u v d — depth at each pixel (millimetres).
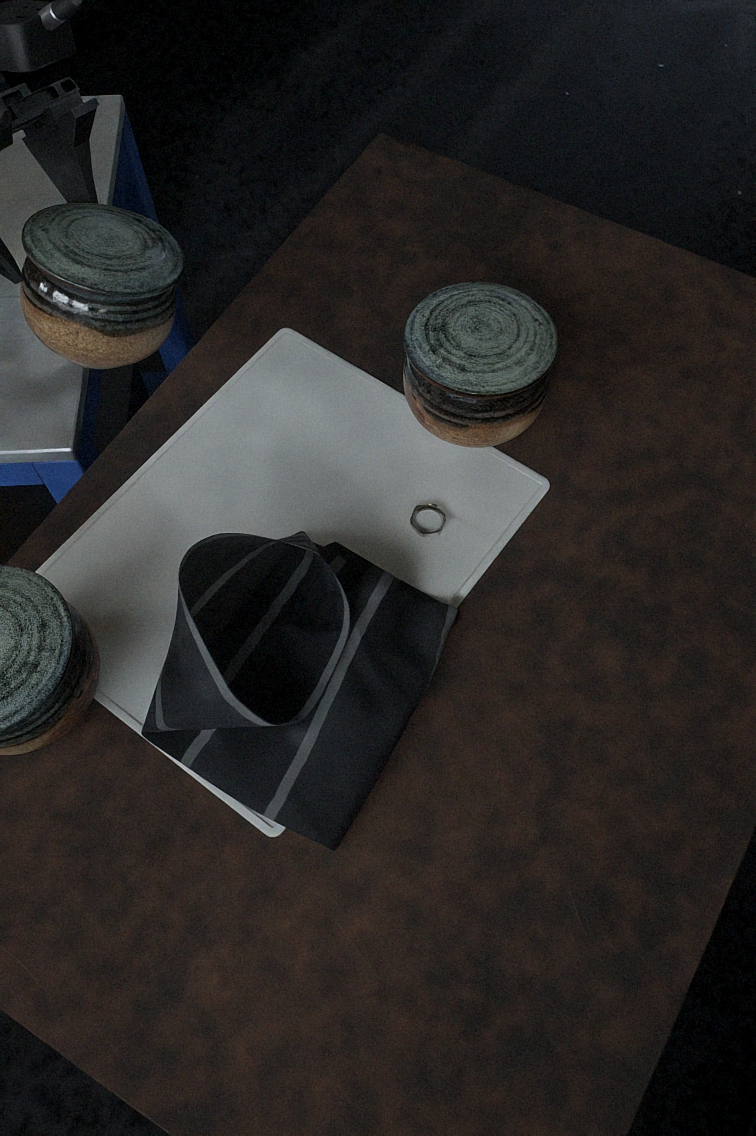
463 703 606
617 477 681
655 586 641
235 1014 525
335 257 784
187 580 586
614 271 771
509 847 564
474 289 650
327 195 817
